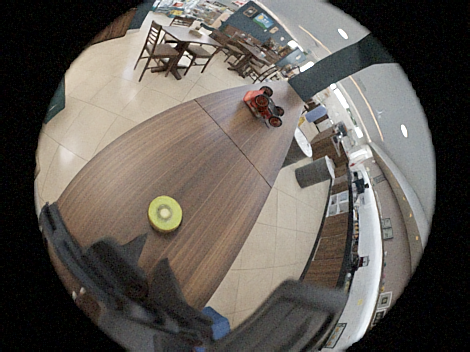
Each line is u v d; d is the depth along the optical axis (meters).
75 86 0.474
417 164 0.652
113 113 0.967
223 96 0.411
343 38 0.872
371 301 0.639
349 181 3.529
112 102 0.960
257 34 3.105
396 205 1.693
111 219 0.153
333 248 2.016
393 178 1.919
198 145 0.299
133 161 0.203
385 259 1.086
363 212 2.716
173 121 0.275
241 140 0.391
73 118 0.573
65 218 0.084
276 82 0.902
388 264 0.926
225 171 0.323
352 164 5.296
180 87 1.630
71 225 0.092
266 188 0.393
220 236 0.266
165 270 0.108
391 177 2.105
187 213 0.241
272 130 0.529
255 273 1.478
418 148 0.516
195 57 1.443
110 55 0.836
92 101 0.758
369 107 2.420
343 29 0.573
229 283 1.245
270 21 2.302
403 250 0.752
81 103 0.635
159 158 0.236
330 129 3.985
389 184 2.414
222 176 0.314
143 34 1.336
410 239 0.670
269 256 1.695
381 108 1.567
